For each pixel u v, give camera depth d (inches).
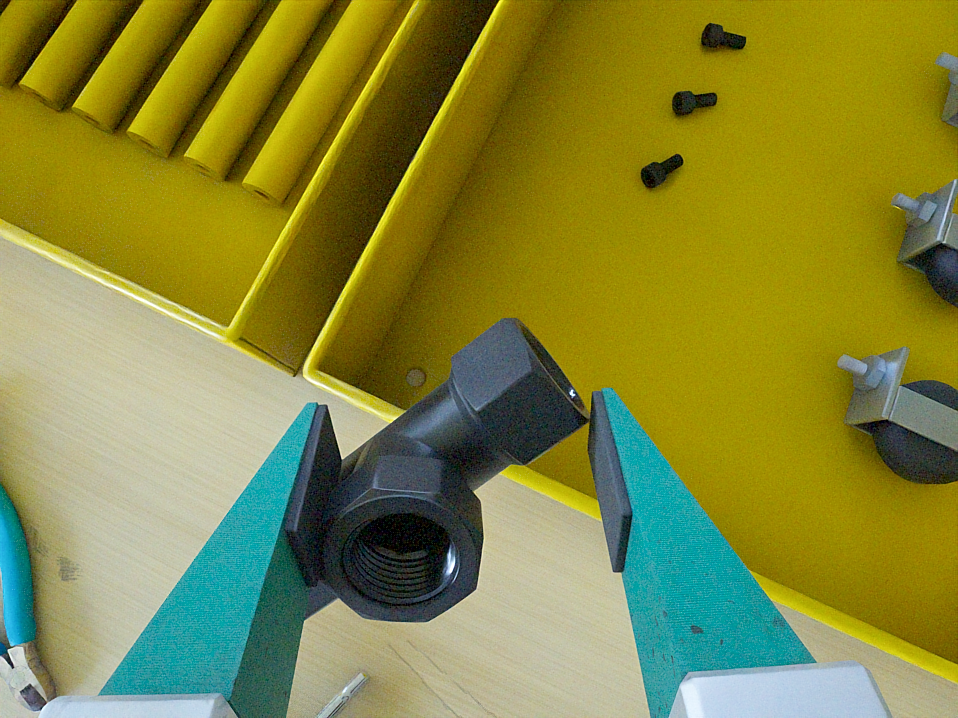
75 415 10.48
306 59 11.77
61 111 11.52
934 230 10.19
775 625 3.41
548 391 4.94
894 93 11.76
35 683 9.33
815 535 10.09
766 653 3.29
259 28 11.91
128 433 10.43
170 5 11.29
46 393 10.55
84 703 3.06
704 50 11.90
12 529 9.83
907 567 9.99
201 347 10.74
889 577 9.96
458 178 10.71
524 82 11.71
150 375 10.64
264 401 10.57
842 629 7.31
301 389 10.61
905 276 11.01
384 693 9.66
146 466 10.32
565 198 11.24
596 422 5.04
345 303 8.02
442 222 10.99
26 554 9.85
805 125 11.60
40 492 10.22
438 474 4.67
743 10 12.10
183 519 10.16
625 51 11.87
